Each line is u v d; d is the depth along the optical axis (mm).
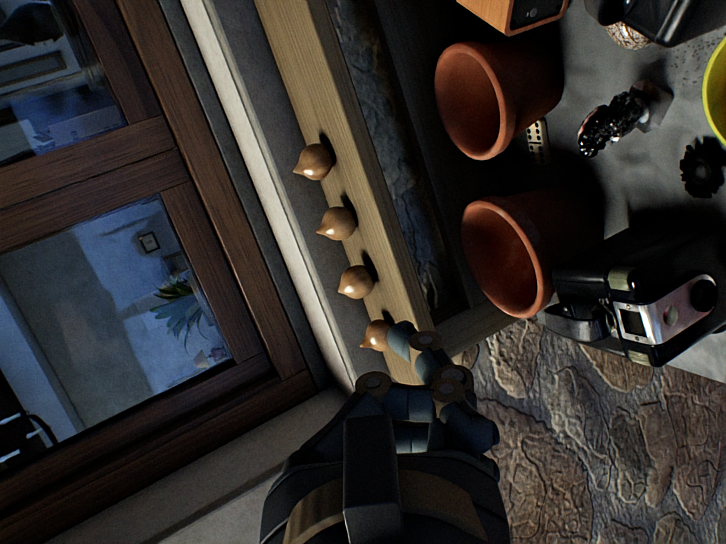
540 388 947
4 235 764
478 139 626
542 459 958
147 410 867
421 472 161
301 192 735
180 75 803
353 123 569
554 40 575
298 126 722
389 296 667
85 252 10410
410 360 256
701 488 1140
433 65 701
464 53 584
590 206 615
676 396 1083
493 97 642
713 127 330
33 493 818
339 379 899
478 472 177
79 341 10555
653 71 491
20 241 772
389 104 766
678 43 348
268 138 709
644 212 563
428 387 213
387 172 775
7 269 9949
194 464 870
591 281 501
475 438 191
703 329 487
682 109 481
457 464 174
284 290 903
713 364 564
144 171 824
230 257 862
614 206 595
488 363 898
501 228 683
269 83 701
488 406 901
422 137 708
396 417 212
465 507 159
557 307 547
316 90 603
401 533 142
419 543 145
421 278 825
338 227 643
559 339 952
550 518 986
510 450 929
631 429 1046
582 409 980
